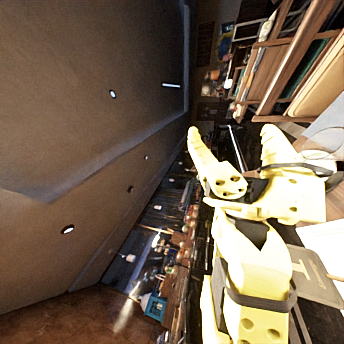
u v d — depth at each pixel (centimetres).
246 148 287.3
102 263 185.3
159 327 125.1
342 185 22.4
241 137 351.7
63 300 123.2
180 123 483.3
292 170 7.2
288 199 5.8
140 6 185.4
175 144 474.3
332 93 30.9
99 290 163.8
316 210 6.1
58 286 127.1
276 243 5.8
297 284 12.9
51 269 116.8
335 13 114.0
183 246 178.2
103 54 144.8
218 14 381.0
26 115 95.1
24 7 84.0
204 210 201.6
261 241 6.6
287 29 205.0
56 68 106.5
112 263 211.8
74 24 112.5
